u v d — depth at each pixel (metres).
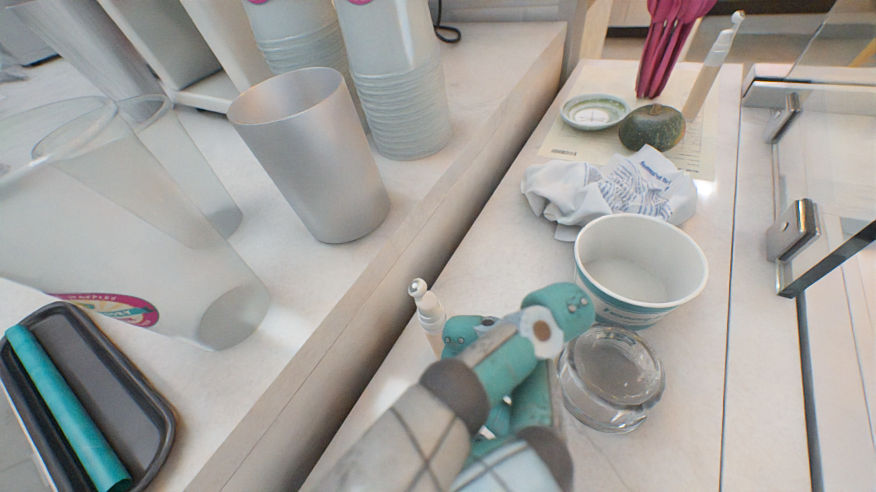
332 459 0.250
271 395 0.215
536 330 0.119
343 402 0.296
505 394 0.109
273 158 0.214
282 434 0.236
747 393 0.234
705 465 0.212
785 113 0.365
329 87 0.253
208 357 0.232
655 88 0.481
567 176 0.370
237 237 0.315
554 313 0.124
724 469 0.210
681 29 0.417
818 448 0.206
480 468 0.088
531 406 0.111
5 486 1.091
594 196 0.309
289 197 0.247
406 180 0.330
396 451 0.084
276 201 0.343
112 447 0.197
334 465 0.090
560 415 0.110
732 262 0.302
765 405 0.228
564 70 0.603
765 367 0.242
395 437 0.088
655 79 0.471
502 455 0.091
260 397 0.207
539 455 0.094
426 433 0.088
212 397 0.211
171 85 0.509
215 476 0.195
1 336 0.280
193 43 0.508
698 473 0.210
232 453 0.201
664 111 0.390
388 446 0.086
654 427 0.230
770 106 0.433
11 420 1.249
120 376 0.226
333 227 0.266
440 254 0.382
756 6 2.397
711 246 0.315
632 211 0.341
